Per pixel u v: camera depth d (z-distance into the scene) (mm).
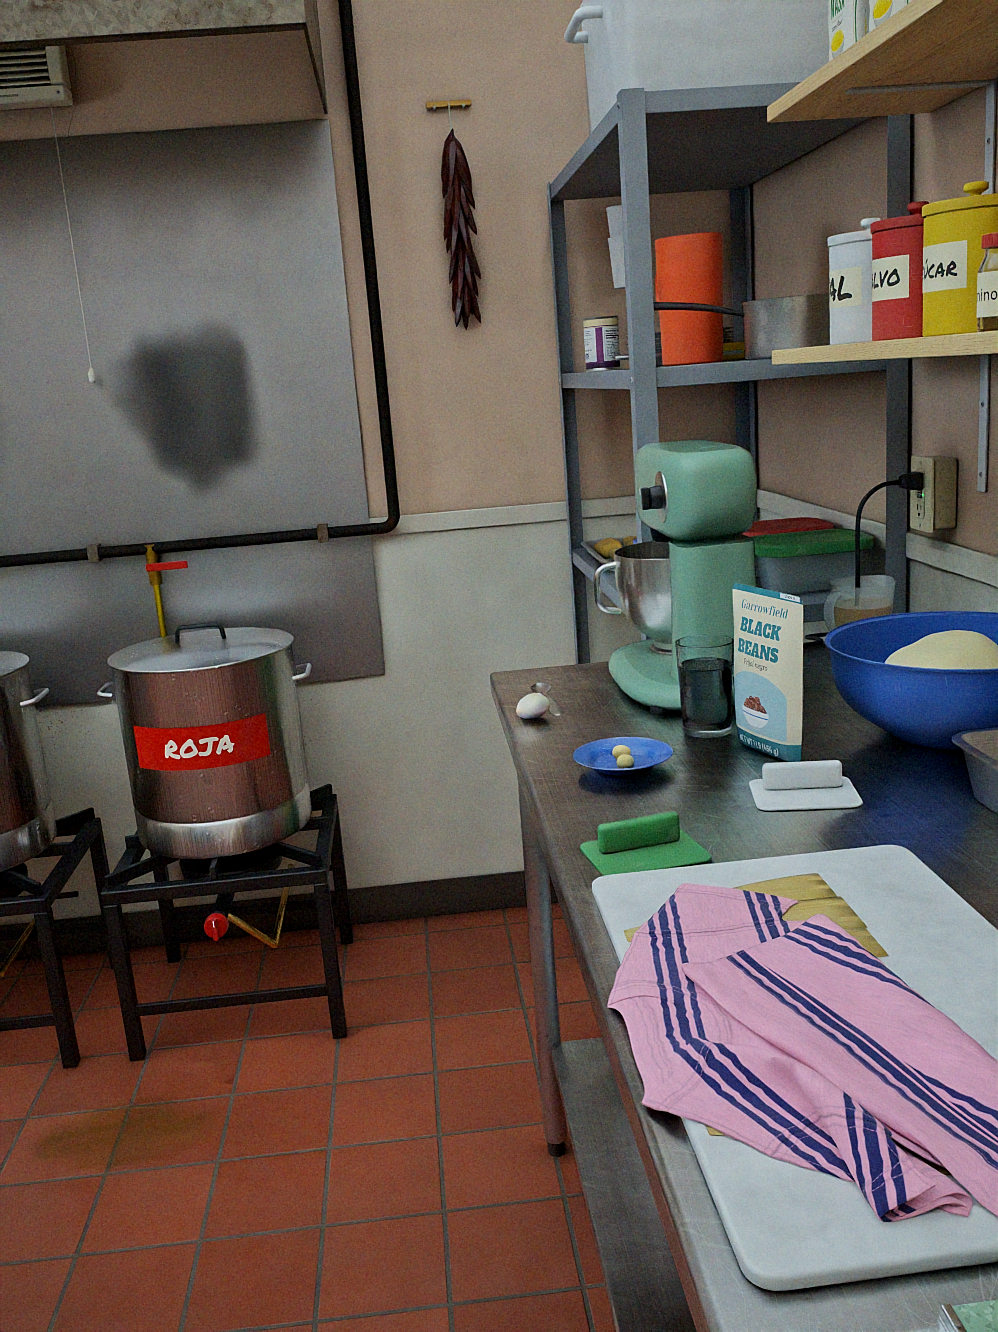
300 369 2633
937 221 1344
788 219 2359
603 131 1901
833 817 1184
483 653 2841
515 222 2607
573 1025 2443
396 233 2591
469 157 2566
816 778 1250
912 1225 611
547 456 2739
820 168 2164
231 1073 2366
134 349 2593
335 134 2532
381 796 2908
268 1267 1829
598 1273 1765
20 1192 2050
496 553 2784
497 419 2709
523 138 2566
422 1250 1840
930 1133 661
